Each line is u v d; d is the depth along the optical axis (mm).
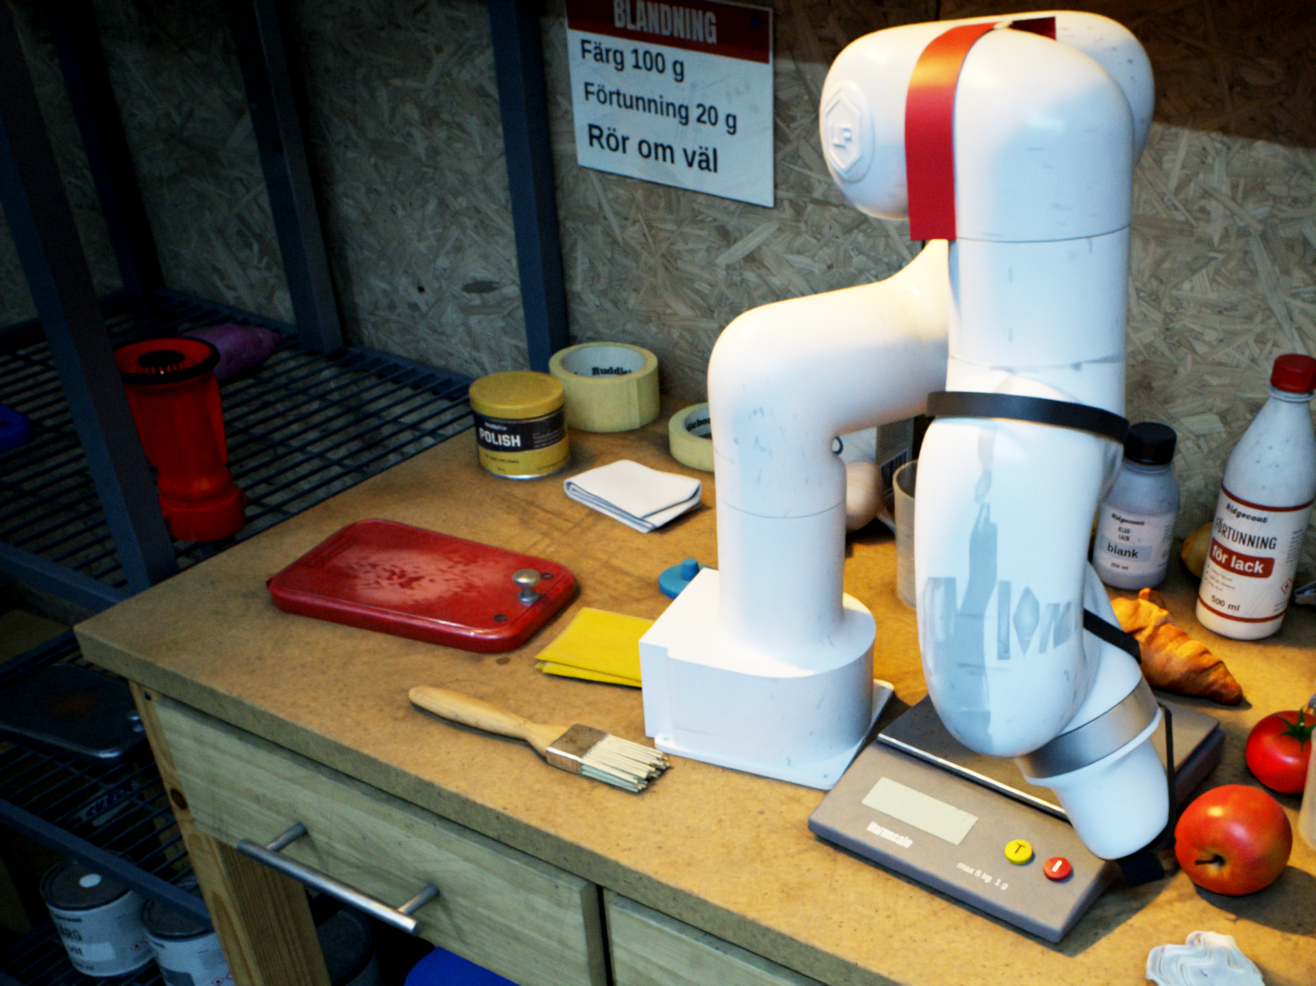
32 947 1920
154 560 1139
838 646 950
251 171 1557
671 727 986
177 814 1207
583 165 1337
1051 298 616
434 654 1067
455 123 1388
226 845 1213
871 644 956
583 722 1009
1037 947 852
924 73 605
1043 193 594
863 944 849
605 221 1365
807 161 1228
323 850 1089
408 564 1132
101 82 1580
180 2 1476
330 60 1421
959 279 632
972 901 867
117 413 1067
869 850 895
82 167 1689
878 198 668
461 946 1066
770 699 934
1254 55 1014
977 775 908
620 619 1098
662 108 1263
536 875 964
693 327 1381
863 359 839
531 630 1085
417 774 959
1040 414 611
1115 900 886
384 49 1382
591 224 1374
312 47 1424
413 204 1470
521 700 1026
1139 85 695
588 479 1254
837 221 1245
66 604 2272
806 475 859
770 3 1168
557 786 953
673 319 1388
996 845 881
